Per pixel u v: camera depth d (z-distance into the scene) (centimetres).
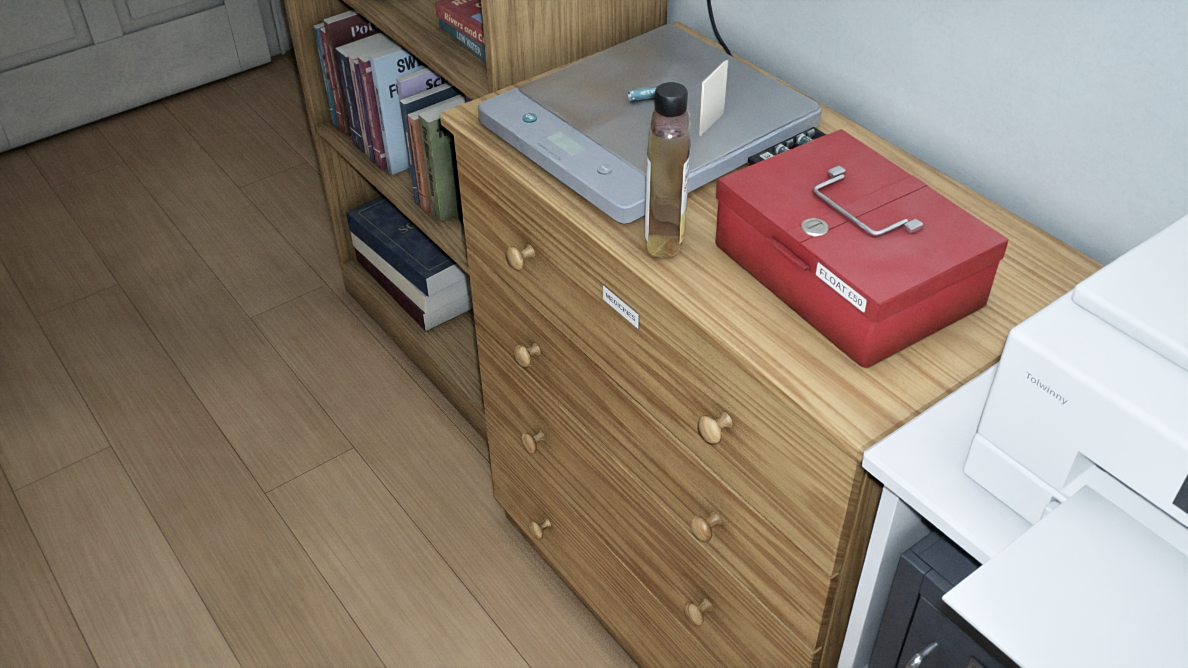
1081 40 117.7
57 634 192.7
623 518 160.4
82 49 299.0
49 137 307.6
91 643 191.4
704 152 136.0
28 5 285.1
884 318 108.7
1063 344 84.8
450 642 190.8
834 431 107.3
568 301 144.8
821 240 113.7
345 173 238.8
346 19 209.5
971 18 127.7
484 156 143.9
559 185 136.9
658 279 123.6
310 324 250.4
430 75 195.0
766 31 156.3
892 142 145.8
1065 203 128.1
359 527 208.9
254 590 198.9
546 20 155.8
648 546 157.4
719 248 127.5
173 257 268.4
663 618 164.1
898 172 122.4
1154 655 77.4
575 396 155.8
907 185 120.6
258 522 210.0
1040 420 87.5
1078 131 122.7
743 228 121.3
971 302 117.0
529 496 188.7
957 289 113.6
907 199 118.7
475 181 152.3
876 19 139.2
